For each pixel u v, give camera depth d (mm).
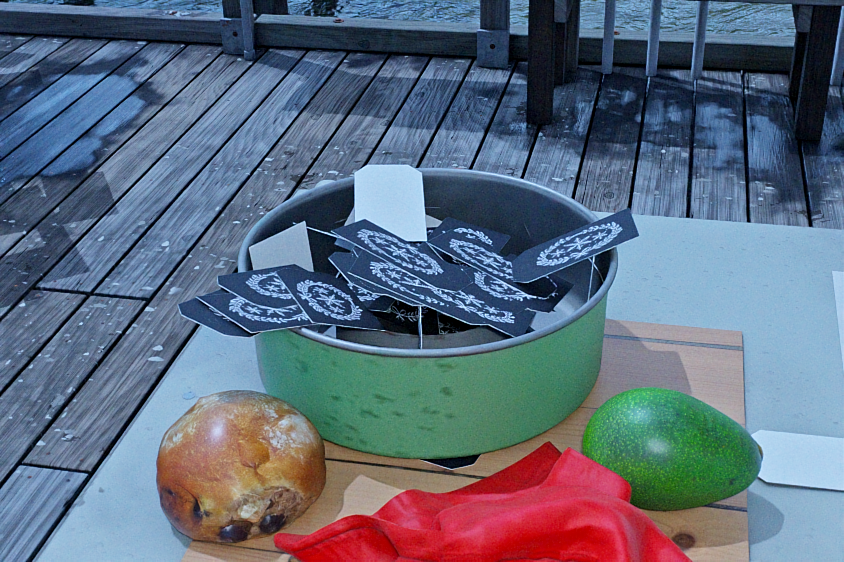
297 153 3264
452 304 709
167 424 775
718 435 655
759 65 3716
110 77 3827
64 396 2285
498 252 836
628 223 783
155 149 3312
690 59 3753
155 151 3300
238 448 660
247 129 3422
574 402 759
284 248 810
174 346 2429
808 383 797
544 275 773
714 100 3525
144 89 3725
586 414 769
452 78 3743
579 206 835
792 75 3496
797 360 821
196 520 658
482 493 700
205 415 676
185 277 2677
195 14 4095
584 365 753
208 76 3813
